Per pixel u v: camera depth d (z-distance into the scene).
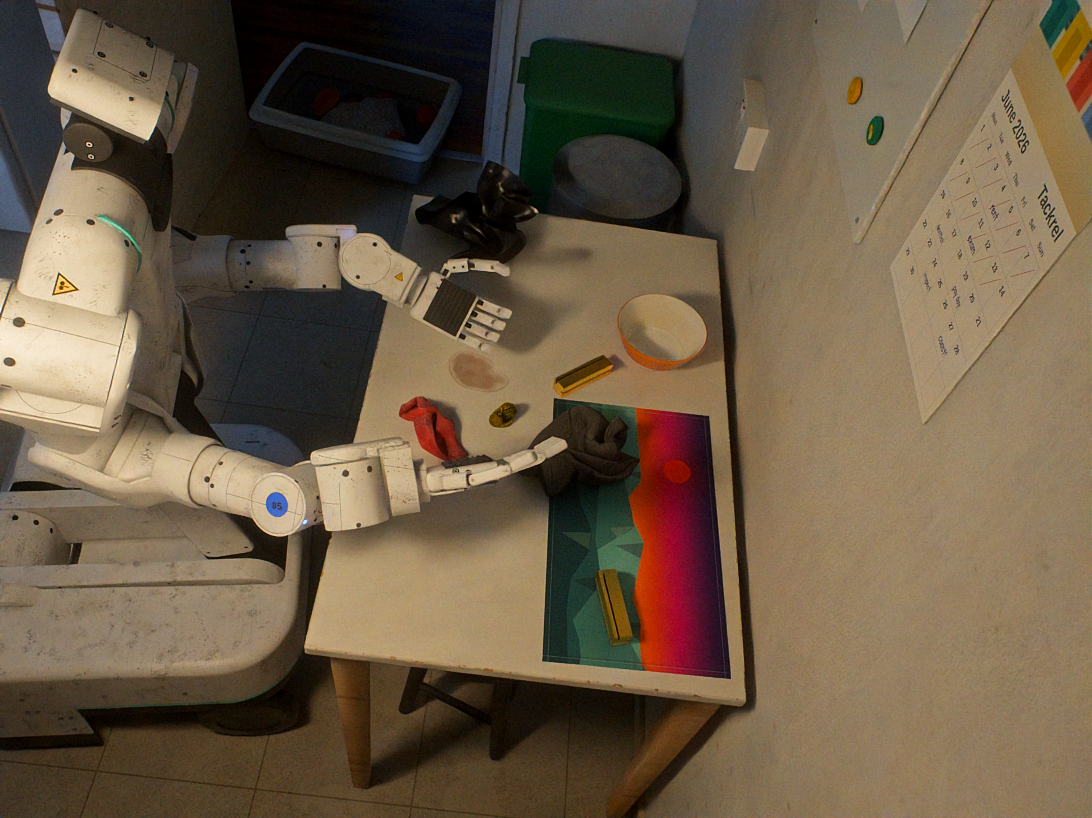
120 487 1.122
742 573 1.370
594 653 1.216
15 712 1.577
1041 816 0.624
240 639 1.549
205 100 2.530
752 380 1.456
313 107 2.984
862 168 1.085
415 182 2.839
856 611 0.959
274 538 1.671
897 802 0.820
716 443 1.454
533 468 1.363
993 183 0.795
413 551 1.273
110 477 1.117
